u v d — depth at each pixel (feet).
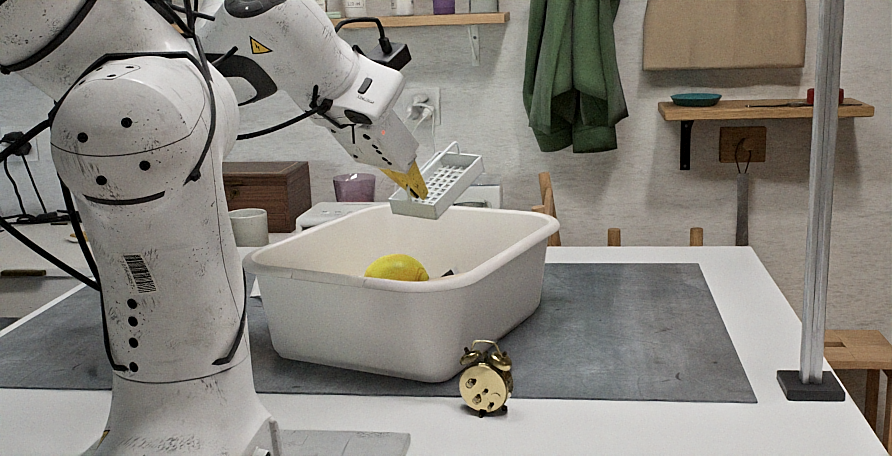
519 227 4.463
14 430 3.361
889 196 7.049
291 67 3.292
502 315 3.955
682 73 7.018
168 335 2.397
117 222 2.194
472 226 4.573
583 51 6.495
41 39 2.281
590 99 6.777
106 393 3.654
